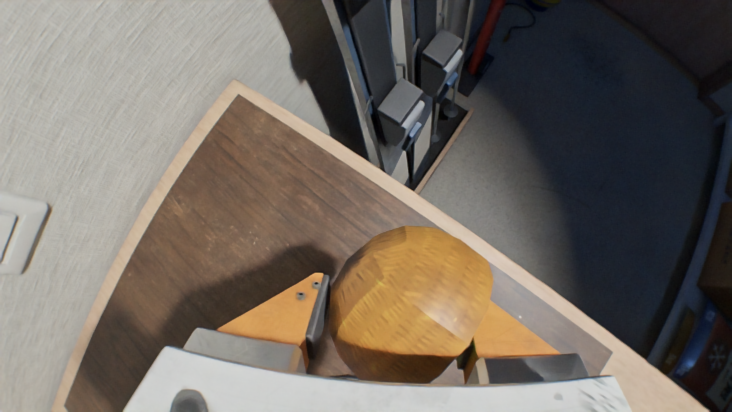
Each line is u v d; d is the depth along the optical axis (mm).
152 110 221
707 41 871
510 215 1052
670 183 997
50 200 171
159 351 231
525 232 1037
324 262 231
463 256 82
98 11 133
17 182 140
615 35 1123
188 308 235
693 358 651
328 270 230
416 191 1035
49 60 123
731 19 706
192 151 261
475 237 228
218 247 241
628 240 987
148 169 254
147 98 210
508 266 221
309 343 78
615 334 937
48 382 232
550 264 1010
